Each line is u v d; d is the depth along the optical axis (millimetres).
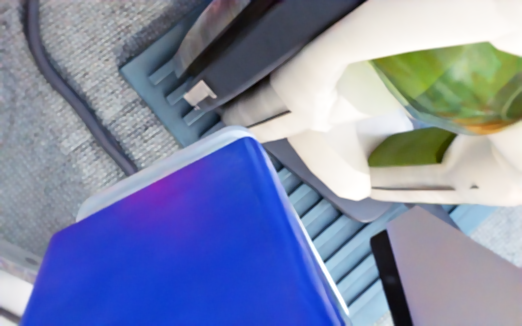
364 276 408
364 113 247
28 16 369
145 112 387
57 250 73
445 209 419
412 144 329
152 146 387
